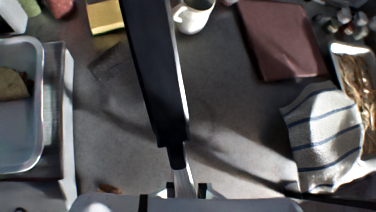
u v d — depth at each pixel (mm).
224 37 463
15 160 217
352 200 259
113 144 364
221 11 480
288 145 438
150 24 165
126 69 399
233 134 415
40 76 237
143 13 159
